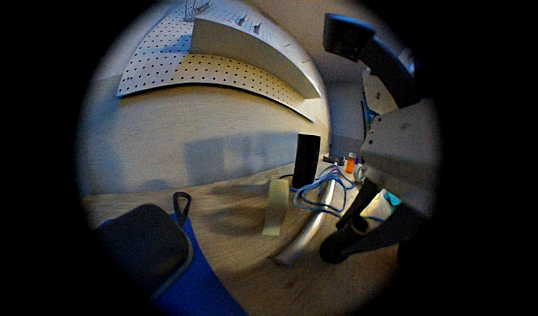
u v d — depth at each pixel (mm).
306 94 309
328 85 1078
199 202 114
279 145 325
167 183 120
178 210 66
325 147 927
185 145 145
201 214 91
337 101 1069
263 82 203
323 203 88
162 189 109
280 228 84
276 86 235
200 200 119
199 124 156
